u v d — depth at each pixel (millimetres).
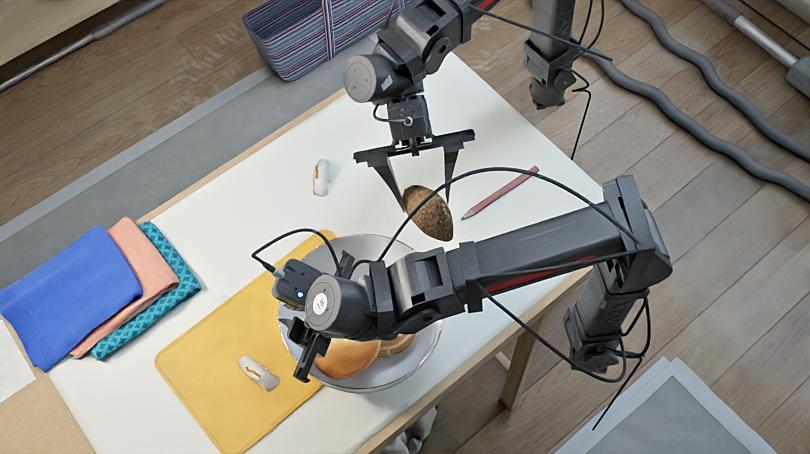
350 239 1213
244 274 1315
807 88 2362
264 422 1193
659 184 2258
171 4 2617
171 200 1386
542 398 1965
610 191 856
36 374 1237
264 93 2430
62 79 2472
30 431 1194
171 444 1182
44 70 2489
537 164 1411
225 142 2345
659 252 864
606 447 1902
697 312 2069
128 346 1257
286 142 1441
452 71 1515
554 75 1362
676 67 2461
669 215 2209
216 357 1243
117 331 1257
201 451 1176
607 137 2339
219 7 2608
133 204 2244
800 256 2143
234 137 2353
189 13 2597
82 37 2512
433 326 1194
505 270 856
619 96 2410
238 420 1195
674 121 2345
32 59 2512
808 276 2114
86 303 1265
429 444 1915
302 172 1410
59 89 2453
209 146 2339
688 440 1907
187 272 1298
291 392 1215
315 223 1360
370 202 1378
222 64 2492
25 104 2426
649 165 2289
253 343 1254
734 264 2134
